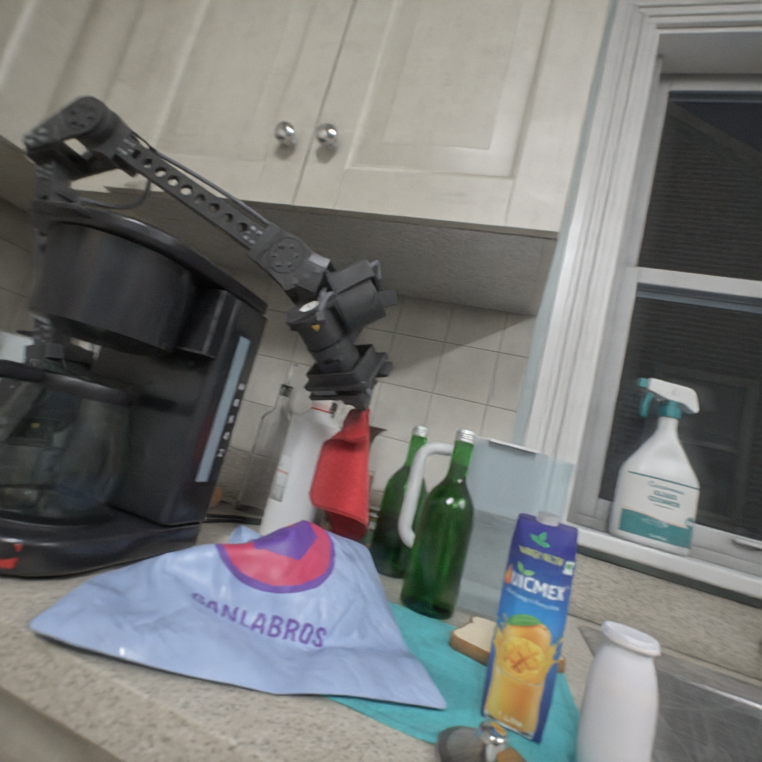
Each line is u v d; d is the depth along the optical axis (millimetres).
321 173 704
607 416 882
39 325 632
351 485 619
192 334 525
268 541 432
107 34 882
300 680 337
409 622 525
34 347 607
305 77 753
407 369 937
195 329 525
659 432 791
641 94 923
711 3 920
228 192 746
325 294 551
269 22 804
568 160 603
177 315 494
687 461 772
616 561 776
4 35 716
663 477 757
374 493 890
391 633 451
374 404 940
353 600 443
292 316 564
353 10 756
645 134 966
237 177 747
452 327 930
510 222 606
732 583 692
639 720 298
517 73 655
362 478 625
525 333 889
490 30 679
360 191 679
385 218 671
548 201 598
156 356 567
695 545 801
